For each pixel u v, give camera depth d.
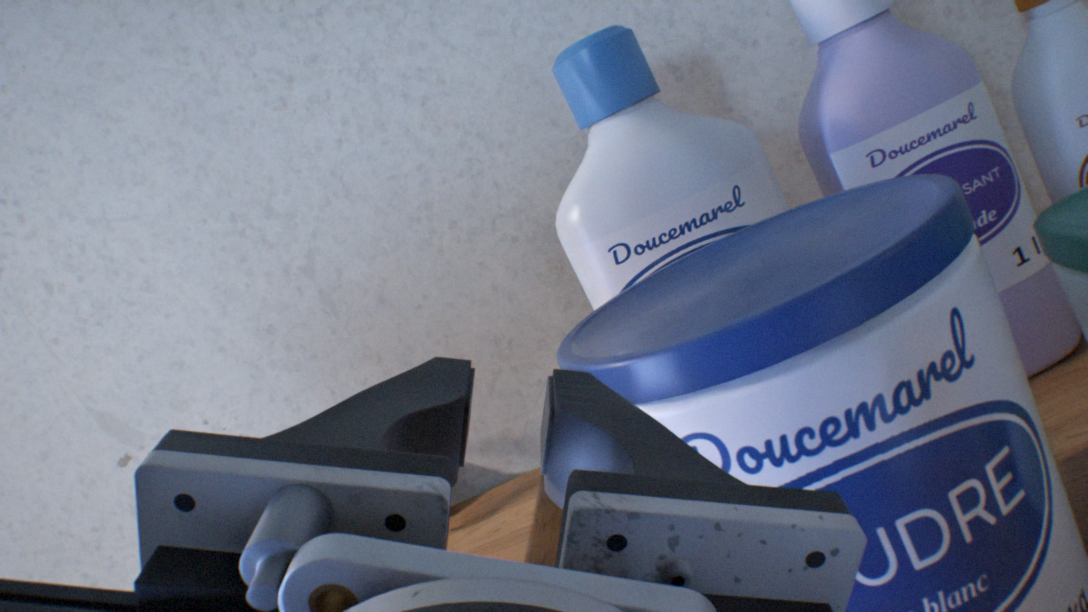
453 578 0.092
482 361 0.638
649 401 0.253
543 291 0.625
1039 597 0.255
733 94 0.590
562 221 0.473
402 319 0.635
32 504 0.685
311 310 0.639
